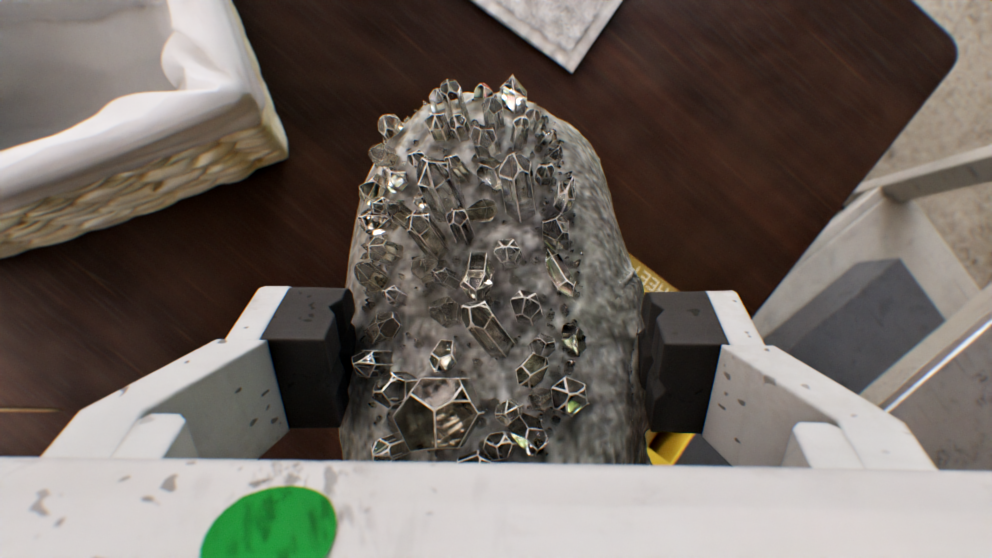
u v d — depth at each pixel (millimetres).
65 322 385
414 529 56
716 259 429
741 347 93
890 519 57
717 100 432
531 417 96
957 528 56
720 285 429
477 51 416
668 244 426
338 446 400
